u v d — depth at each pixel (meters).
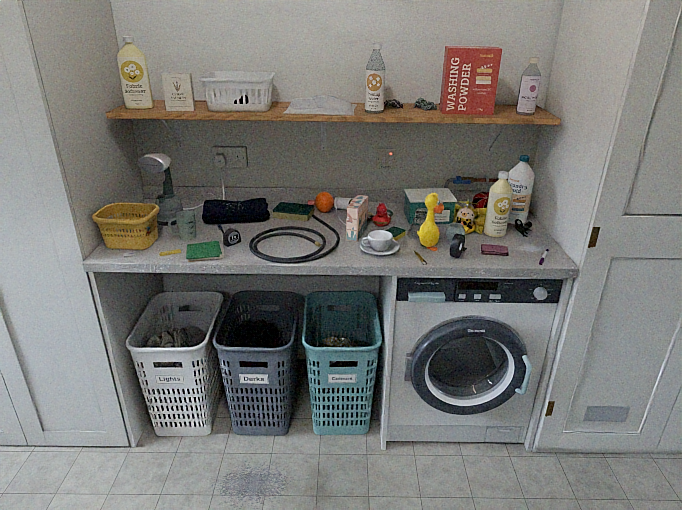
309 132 2.146
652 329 1.855
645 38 1.406
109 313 1.900
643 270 1.744
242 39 1.983
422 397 2.005
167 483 1.999
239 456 2.119
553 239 1.941
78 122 1.702
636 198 1.626
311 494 1.963
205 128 2.139
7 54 1.447
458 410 2.032
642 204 1.635
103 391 2.009
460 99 1.879
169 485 1.991
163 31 1.971
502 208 1.895
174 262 1.736
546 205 2.037
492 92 1.861
